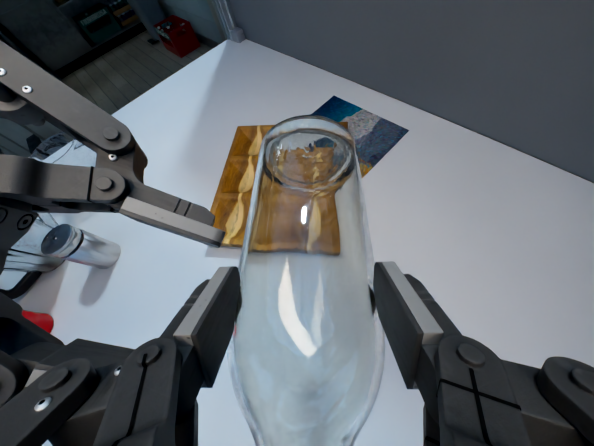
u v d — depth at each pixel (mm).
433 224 417
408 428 296
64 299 464
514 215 401
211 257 456
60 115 75
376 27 492
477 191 432
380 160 501
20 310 81
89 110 78
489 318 337
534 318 328
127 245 502
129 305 436
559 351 306
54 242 396
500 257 373
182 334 59
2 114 78
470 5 362
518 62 368
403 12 436
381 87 589
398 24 457
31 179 67
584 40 303
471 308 347
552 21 312
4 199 70
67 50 2688
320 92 640
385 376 325
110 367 55
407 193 454
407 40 467
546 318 325
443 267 380
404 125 536
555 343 311
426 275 379
